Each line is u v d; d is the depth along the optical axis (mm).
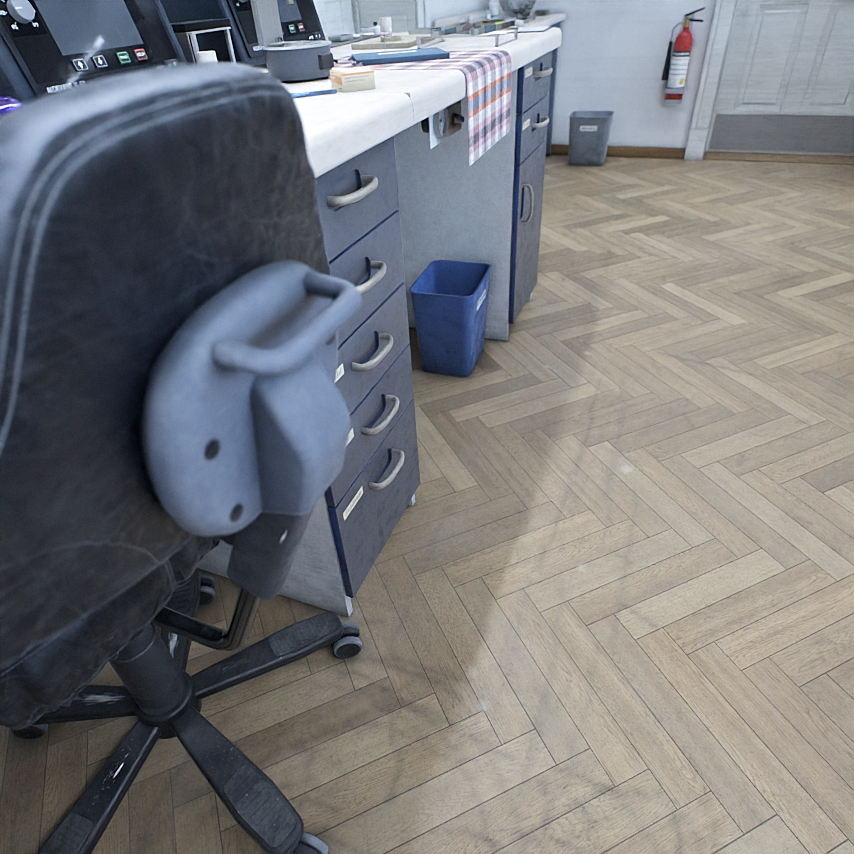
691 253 2799
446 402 1931
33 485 338
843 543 1388
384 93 1001
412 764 1049
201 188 358
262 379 423
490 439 1767
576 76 4086
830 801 970
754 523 1451
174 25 1168
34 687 597
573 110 4213
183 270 367
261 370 366
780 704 1099
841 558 1354
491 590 1335
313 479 463
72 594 408
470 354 1994
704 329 2221
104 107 295
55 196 280
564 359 2104
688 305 2381
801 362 2008
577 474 1625
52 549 374
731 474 1593
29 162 273
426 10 3133
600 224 3176
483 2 3947
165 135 321
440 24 3305
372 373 1123
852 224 2984
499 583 1350
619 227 3125
